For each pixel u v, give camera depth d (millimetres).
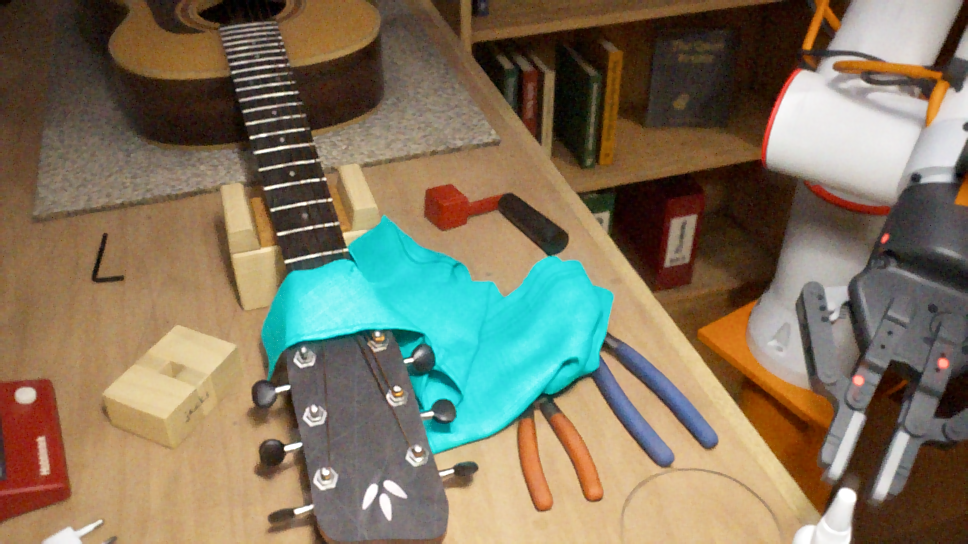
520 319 686
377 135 954
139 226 833
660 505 582
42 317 731
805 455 1000
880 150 630
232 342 707
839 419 478
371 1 1171
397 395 569
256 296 728
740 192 2229
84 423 639
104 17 1044
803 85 663
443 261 755
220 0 1042
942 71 529
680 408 631
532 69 1656
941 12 671
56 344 705
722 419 641
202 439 627
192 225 834
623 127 1952
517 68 1628
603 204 1831
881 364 477
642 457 614
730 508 580
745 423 638
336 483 539
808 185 846
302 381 579
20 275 775
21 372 680
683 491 591
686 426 629
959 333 474
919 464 1761
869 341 490
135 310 738
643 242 2046
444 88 1042
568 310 648
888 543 1617
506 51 1714
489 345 680
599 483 583
